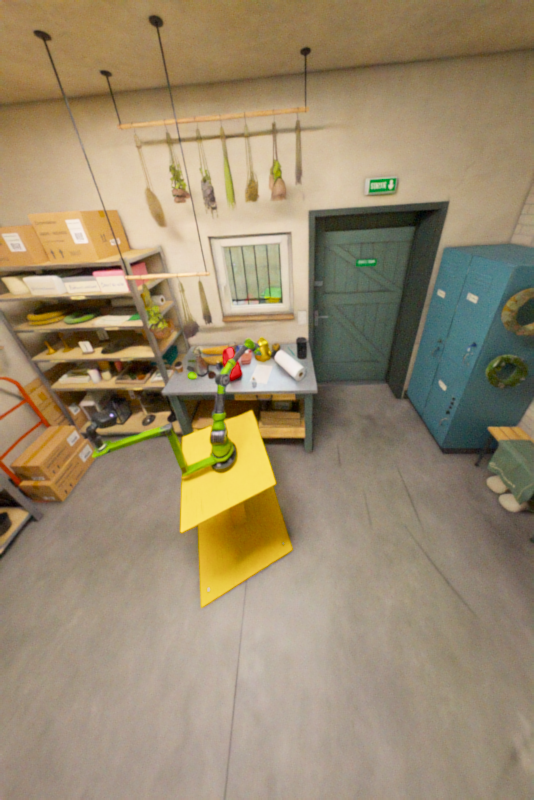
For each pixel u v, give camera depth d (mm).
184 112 1513
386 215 1984
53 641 1218
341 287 2291
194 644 1182
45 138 1609
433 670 1077
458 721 970
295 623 1222
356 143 1548
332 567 1400
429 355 2035
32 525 1688
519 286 1290
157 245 1886
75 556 1518
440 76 1385
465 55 1331
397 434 2157
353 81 1411
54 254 1506
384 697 1026
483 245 1758
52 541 1596
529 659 1088
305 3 911
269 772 905
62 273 1651
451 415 1784
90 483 1929
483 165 1572
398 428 2212
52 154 1650
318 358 2664
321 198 1703
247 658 1136
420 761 906
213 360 1979
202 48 1126
